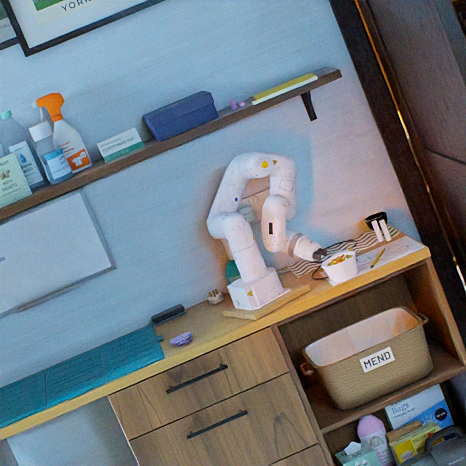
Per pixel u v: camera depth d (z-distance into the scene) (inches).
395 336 160.45
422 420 176.75
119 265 171.51
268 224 159.19
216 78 169.44
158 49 167.76
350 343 171.44
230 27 168.65
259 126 171.27
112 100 167.94
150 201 170.76
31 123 166.90
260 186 172.57
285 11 169.35
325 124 172.51
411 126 170.20
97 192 169.56
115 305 172.28
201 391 156.26
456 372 161.47
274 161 159.84
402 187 174.40
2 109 166.09
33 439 173.56
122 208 170.37
